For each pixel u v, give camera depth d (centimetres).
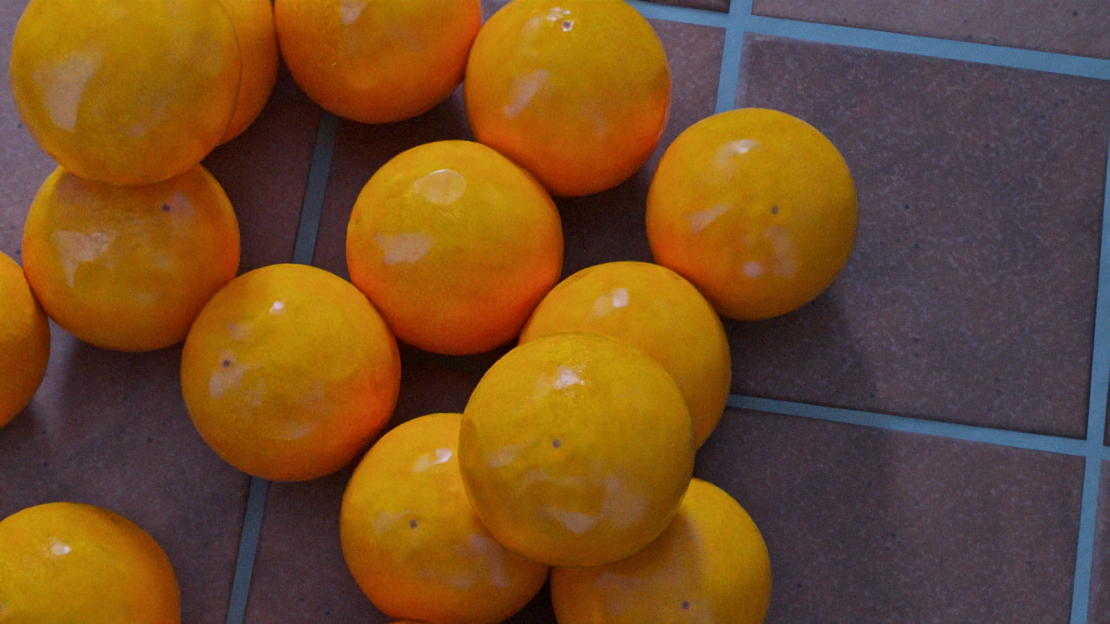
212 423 79.6
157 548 79.8
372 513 77.8
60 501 85.0
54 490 85.2
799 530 85.0
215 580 84.3
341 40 82.2
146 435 85.8
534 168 83.1
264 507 85.2
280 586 84.3
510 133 82.4
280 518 84.9
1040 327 87.2
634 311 79.0
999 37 90.5
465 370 86.7
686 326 79.5
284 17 83.6
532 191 81.9
